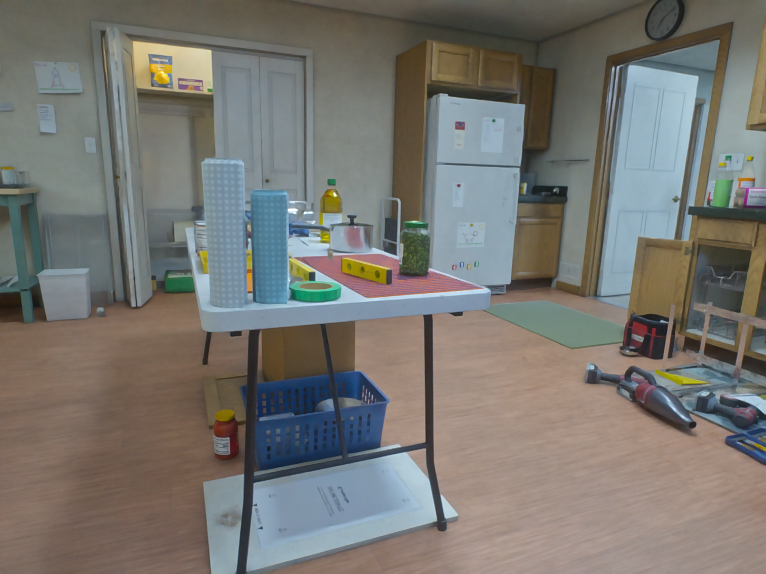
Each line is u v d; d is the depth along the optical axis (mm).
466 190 4170
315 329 2046
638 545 1420
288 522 1452
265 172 4290
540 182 5105
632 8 3981
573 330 3522
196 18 3822
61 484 1628
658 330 2944
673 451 1936
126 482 1648
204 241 1624
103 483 1639
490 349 3081
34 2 3429
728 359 2907
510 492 1649
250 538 1384
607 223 4500
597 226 4493
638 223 4636
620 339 3341
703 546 1423
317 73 4252
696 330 3099
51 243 3732
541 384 2557
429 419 1403
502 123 4169
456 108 3978
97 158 3763
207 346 2666
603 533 1465
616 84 4235
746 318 2575
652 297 3193
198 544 1378
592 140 4440
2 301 3709
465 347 3106
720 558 1378
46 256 3767
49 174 3667
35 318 3480
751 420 2104
